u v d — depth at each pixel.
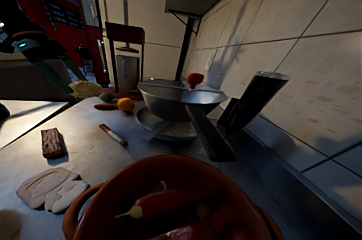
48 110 0.558
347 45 0.171
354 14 0.168
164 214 0.152
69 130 0.334
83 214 0.133
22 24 0.239
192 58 0.937
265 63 0.299
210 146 0.116
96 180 0.219
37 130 0.318
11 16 0.235
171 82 0.387
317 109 0.196
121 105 0.437
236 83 0.397
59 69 1.803
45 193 0.183
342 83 0.172
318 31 0.204
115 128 0.369
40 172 0.219
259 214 0.154
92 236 0.128
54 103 0.627
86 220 0.129
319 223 0.167
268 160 0.246
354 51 0.165
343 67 0.173
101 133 0.339
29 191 0.183
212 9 0.654
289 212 0.202
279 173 0.223
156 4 0.882
